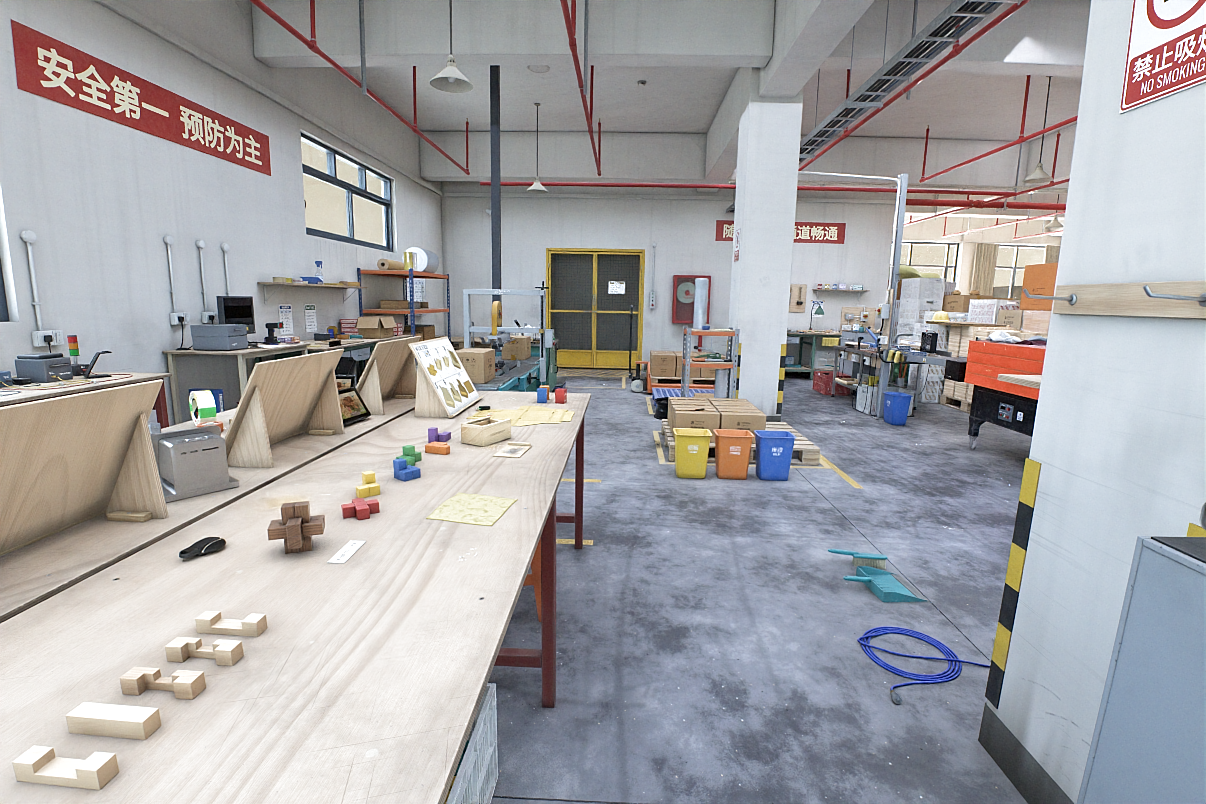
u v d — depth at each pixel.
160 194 3.920
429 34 4.766
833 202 9.777
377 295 7.544
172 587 0.856
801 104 5.219
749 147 5.304
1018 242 14.016
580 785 1.448
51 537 1.014
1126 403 1.162
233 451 1.469
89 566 0.911
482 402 2.484
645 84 6.784
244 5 4.693
